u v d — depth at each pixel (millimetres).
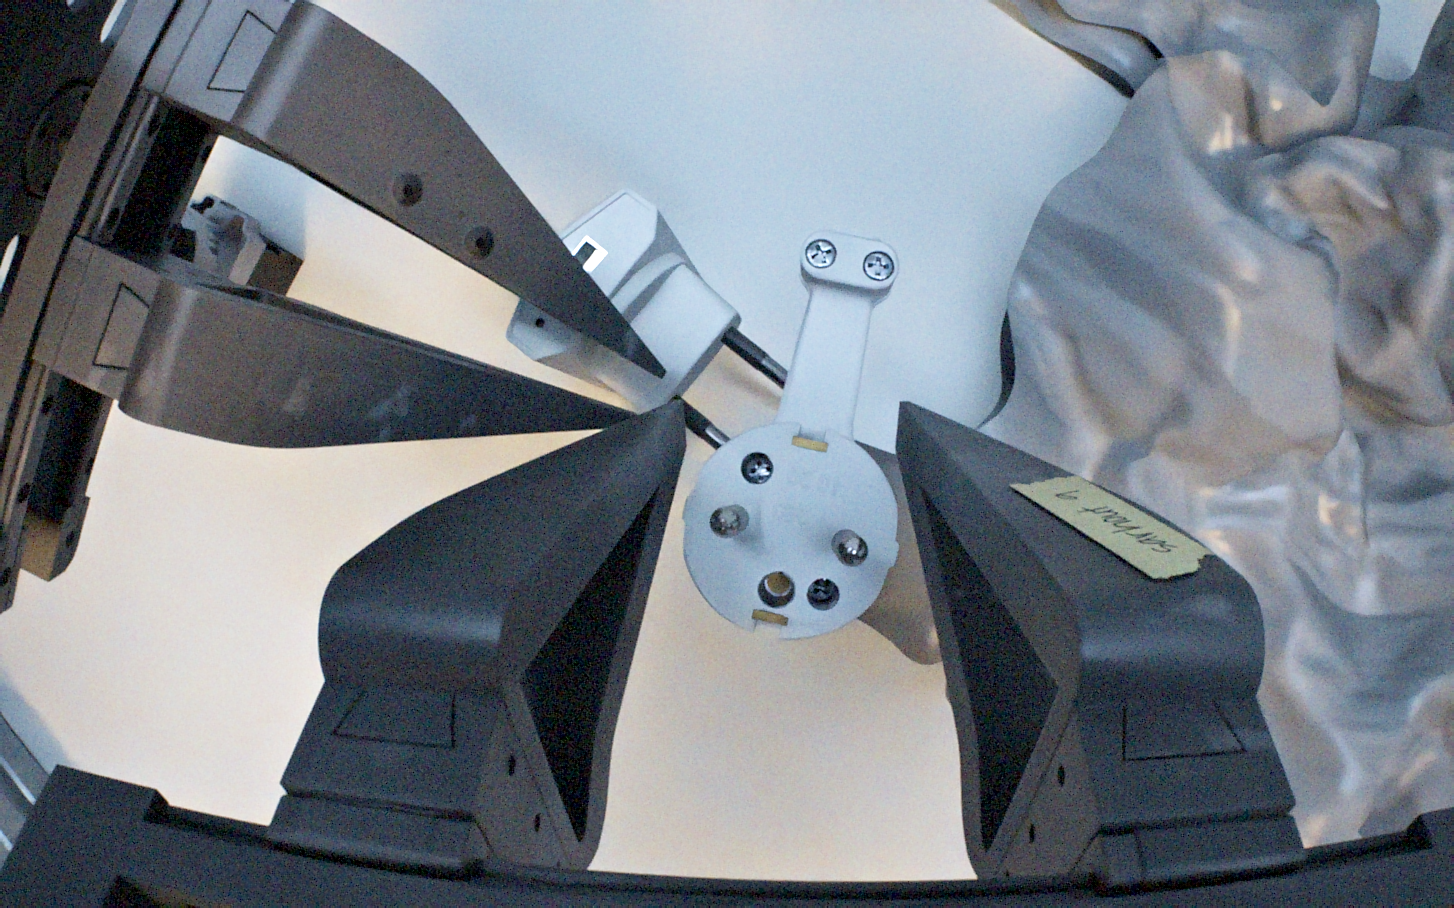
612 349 135
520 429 127
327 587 77
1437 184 149
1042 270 193
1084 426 206
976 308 221
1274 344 166
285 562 245
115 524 255
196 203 219
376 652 75
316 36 93
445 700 75
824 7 226
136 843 63
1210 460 188
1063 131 218
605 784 112
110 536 255
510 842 76
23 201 103
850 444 140
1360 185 167
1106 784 65
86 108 93
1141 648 69
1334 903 54
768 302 228
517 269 119
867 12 225
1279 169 183
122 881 61
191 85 96
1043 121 219
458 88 240
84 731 257
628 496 114
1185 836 61
